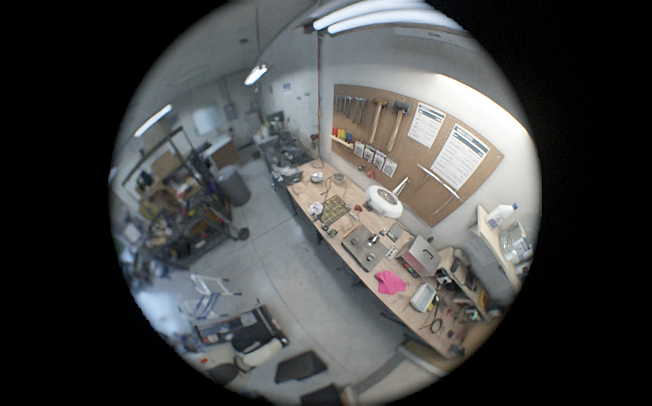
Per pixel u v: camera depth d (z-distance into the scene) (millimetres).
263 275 1339
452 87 211
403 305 510
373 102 599
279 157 1727
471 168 309
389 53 314
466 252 430
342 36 375
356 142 903
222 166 2433
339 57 532
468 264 382
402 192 782
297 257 1555
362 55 424
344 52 477
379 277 660
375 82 511
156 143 456
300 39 566
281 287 1261
